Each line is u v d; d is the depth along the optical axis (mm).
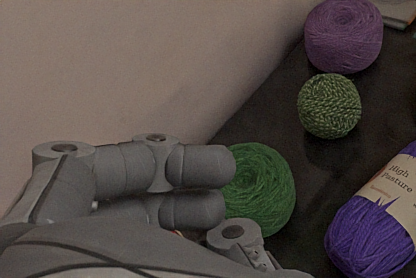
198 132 677
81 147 124
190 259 58
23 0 394
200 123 671
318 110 570
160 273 55
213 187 140
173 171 136
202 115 666
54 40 433
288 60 731
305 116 591
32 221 80
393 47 693
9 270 63
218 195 151
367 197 477
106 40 478
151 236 62
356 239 454
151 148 134
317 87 580
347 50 635
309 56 693
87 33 457
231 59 660
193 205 147
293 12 732
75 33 447
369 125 622
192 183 138
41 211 83
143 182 132
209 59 622
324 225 554
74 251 61
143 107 565
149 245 60
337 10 666
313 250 539
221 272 56
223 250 140
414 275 496
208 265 57
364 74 676
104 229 64
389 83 655
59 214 85
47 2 411
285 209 530
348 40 627
